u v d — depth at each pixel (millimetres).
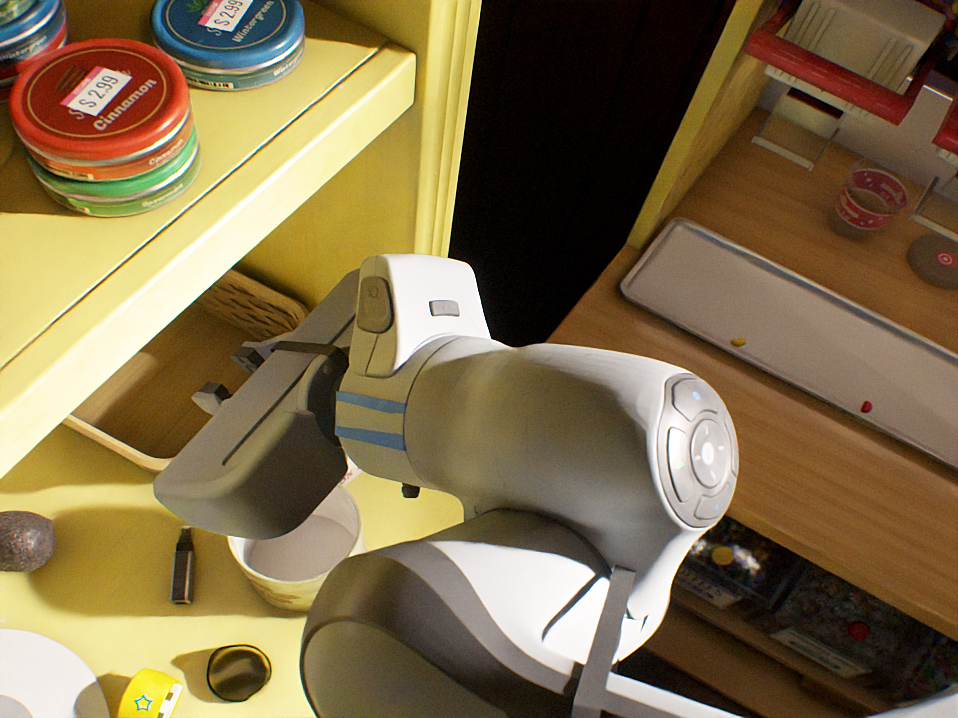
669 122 1341
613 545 395
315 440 478
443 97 532
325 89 458
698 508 369
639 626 415
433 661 325
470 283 482
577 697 305
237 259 445
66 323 378
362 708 337
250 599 774
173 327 885
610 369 381
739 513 903
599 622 351
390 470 446
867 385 976
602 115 1386
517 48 1364
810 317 1010
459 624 329
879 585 875
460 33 500
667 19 1186
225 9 444
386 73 469
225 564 786
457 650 325
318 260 744
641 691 313
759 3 705
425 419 416
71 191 388
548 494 385
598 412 366
